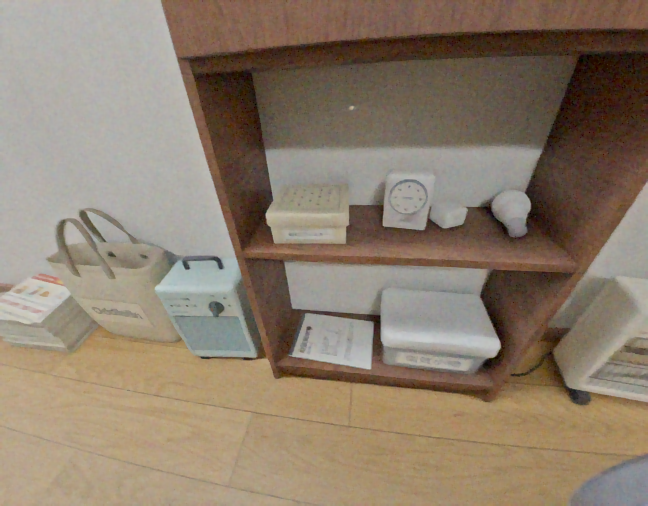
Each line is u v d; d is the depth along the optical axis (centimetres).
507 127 42.7
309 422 59.9
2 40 46.9
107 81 49.2
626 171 28.8
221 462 54.2
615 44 21.6
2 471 53.2
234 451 55.8
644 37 20.9
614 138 30.3
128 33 43.8
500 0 20.0
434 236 43.8
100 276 66.1
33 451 56.6
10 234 82.8
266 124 48.7
